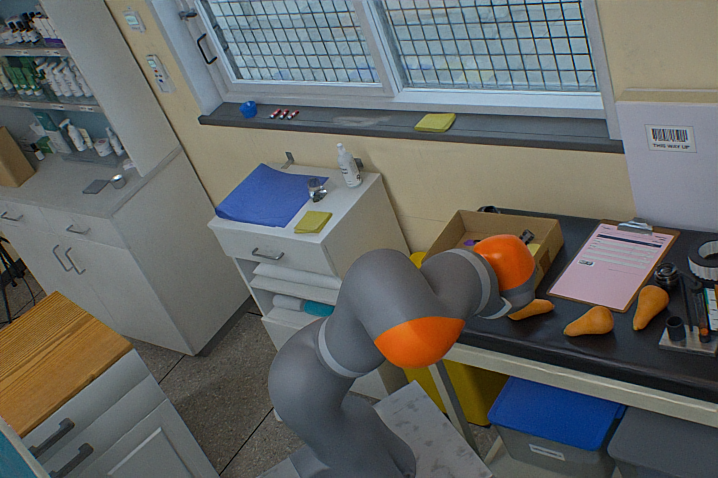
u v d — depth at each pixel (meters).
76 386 3.034
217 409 3.915
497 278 1.885
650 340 2.241
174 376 4.188
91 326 3.279
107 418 3.133
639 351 2.226
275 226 3.228
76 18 3.463
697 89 2.339
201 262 4.089
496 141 2.835
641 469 2.688
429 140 3.001
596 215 2.847
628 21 2.349
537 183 2.898
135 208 3.776
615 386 2.257
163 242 3.910
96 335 3.224
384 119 3.151
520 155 2.860
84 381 3.041
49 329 3.358
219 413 3.892
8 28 3.768
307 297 3.393
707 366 2.126
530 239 2.117
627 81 2.467
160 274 3.920
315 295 3.375
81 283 4.307
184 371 4.191
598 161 2.702
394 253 1.627
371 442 2.046
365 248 3.261
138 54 3.674
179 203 3.949
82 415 3.068
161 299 3.944
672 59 2.351
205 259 4.104
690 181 2.446
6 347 3.363
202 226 4.066
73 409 3.041
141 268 3.841
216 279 4.171
